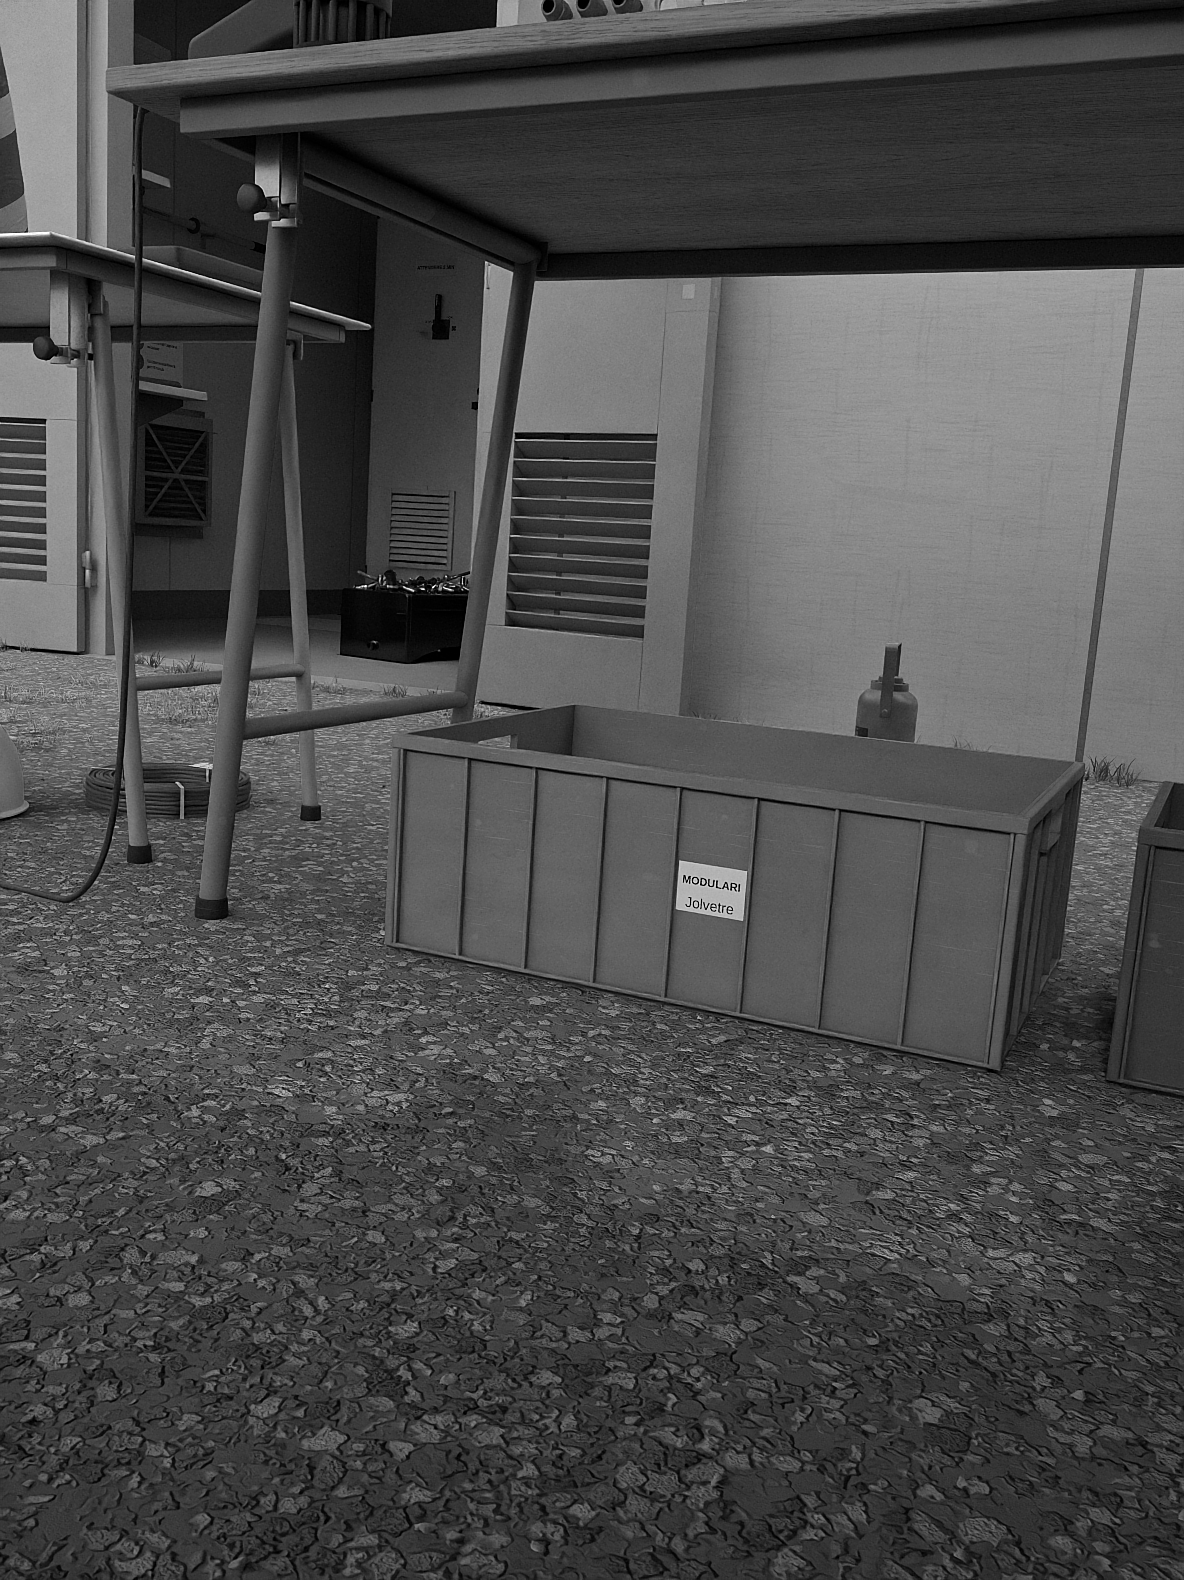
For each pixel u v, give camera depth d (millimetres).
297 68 1172
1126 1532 625
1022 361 2955
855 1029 1224
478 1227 864
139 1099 1021
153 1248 815
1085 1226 916
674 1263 835
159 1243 821
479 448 3520
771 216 1565
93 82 3877
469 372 5947
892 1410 704
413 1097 1056
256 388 1376
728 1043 1214
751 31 1014
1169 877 1127
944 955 1182
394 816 1390
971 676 3083
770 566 3243
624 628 3288
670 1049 1191
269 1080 1070
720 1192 931
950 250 1635
